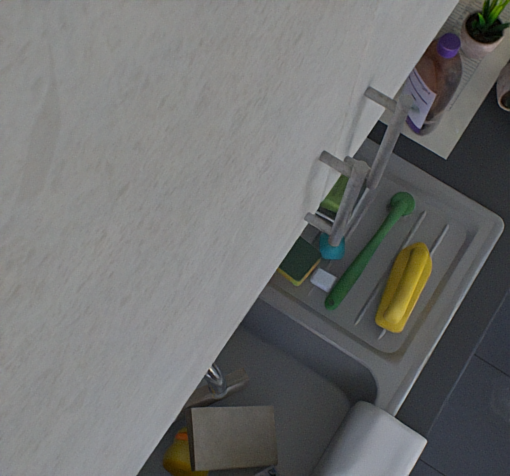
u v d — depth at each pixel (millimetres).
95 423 496
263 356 1583
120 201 319
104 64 242
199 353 702
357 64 609
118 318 411
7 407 335
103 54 238
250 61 369
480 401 2337
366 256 1433
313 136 612
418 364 1392
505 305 2439
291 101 485
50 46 210
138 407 591
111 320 401
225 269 594
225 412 1471
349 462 1324
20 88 208
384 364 1391
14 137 219
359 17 524
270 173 547
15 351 308
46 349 339
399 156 1532
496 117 1569
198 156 379
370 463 1327
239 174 470
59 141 244
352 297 1438
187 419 1442
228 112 382
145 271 407
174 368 634
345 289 1422
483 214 1493
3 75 198
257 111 428
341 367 1469
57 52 214
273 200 612
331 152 736
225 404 1549
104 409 496
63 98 231
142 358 512
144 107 288
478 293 1444
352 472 1318
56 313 325
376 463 1329
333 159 688
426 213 1498
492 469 2272
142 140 304
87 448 515
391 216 1447
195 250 477
